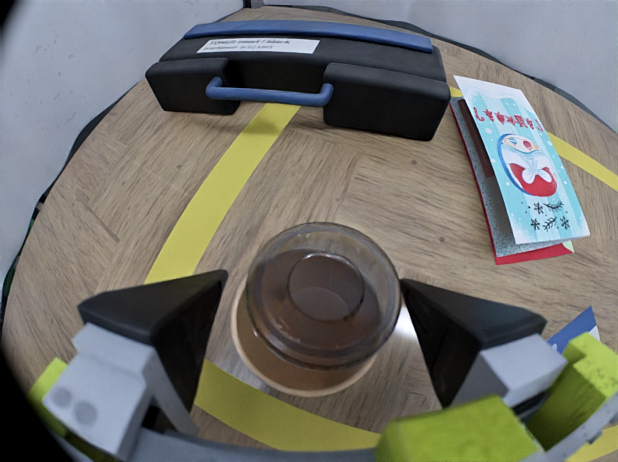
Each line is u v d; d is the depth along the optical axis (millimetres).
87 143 192
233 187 186
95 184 168
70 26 111
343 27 212
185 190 180
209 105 212
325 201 189
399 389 126
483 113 212
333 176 200
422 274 167
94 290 121
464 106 256
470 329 56
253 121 223
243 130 217
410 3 349
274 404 113
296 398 117
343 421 112
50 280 107
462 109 254
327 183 197
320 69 198
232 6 360
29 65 81
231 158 200
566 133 277
